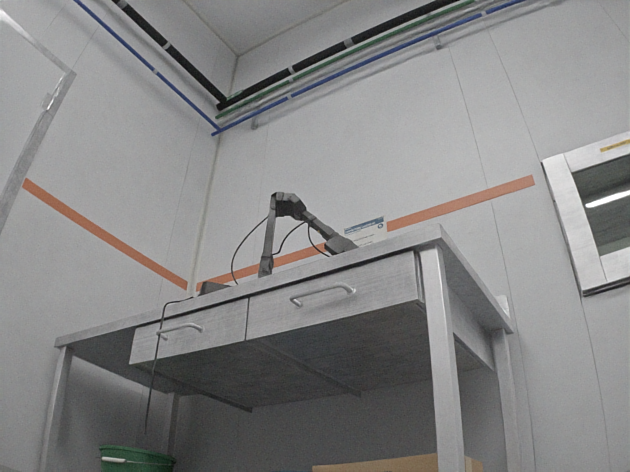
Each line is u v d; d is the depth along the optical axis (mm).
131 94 2695
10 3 2032
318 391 1666
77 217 2148
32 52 2115
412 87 2558
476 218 1947
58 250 2007
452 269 1232
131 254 2369
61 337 1765
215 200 2966
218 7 3492
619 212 2070
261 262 1580
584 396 1380
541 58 2183
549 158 1859
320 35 3362
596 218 2112
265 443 1912
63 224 2069
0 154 1851
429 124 2353
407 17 2786
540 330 1578
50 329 1851
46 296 1885
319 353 1373
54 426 1579
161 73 2982
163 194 2697
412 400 1696
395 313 1162
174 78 3084
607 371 1378
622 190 1910
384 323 1207
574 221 1671
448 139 2239
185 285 2626
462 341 1272
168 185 2753
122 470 1521
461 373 1653
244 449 1947
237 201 2841
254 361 1437
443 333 1008
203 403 2194
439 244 1142
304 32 3511
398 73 2681
